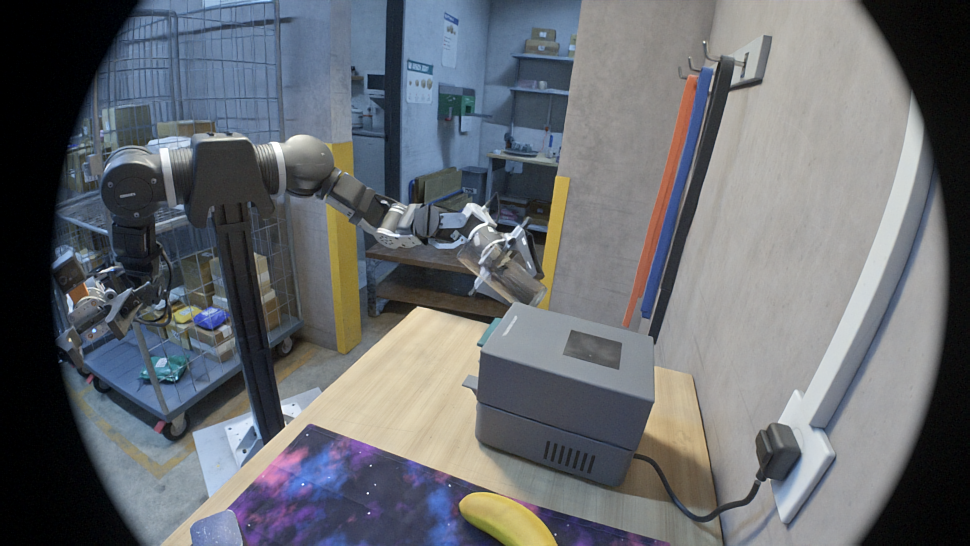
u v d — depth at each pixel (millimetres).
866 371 249
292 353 2055
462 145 4078
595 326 516
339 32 1539
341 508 394
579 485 456
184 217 1298
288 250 1965
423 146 3279
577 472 455
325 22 1479
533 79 4126
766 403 396
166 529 1081
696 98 852
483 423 478
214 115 1815
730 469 441
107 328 440
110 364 1480
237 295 755
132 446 1341
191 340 1629
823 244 346
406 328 731
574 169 1404
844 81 336
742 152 654
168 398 1382
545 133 4289
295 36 1538
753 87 640
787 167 458
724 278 634
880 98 270
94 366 1441
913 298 212
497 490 440
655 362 1065
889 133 257
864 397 244
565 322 518
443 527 390
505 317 514
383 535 374
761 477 323
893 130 251
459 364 648
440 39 3144
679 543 391
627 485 460
